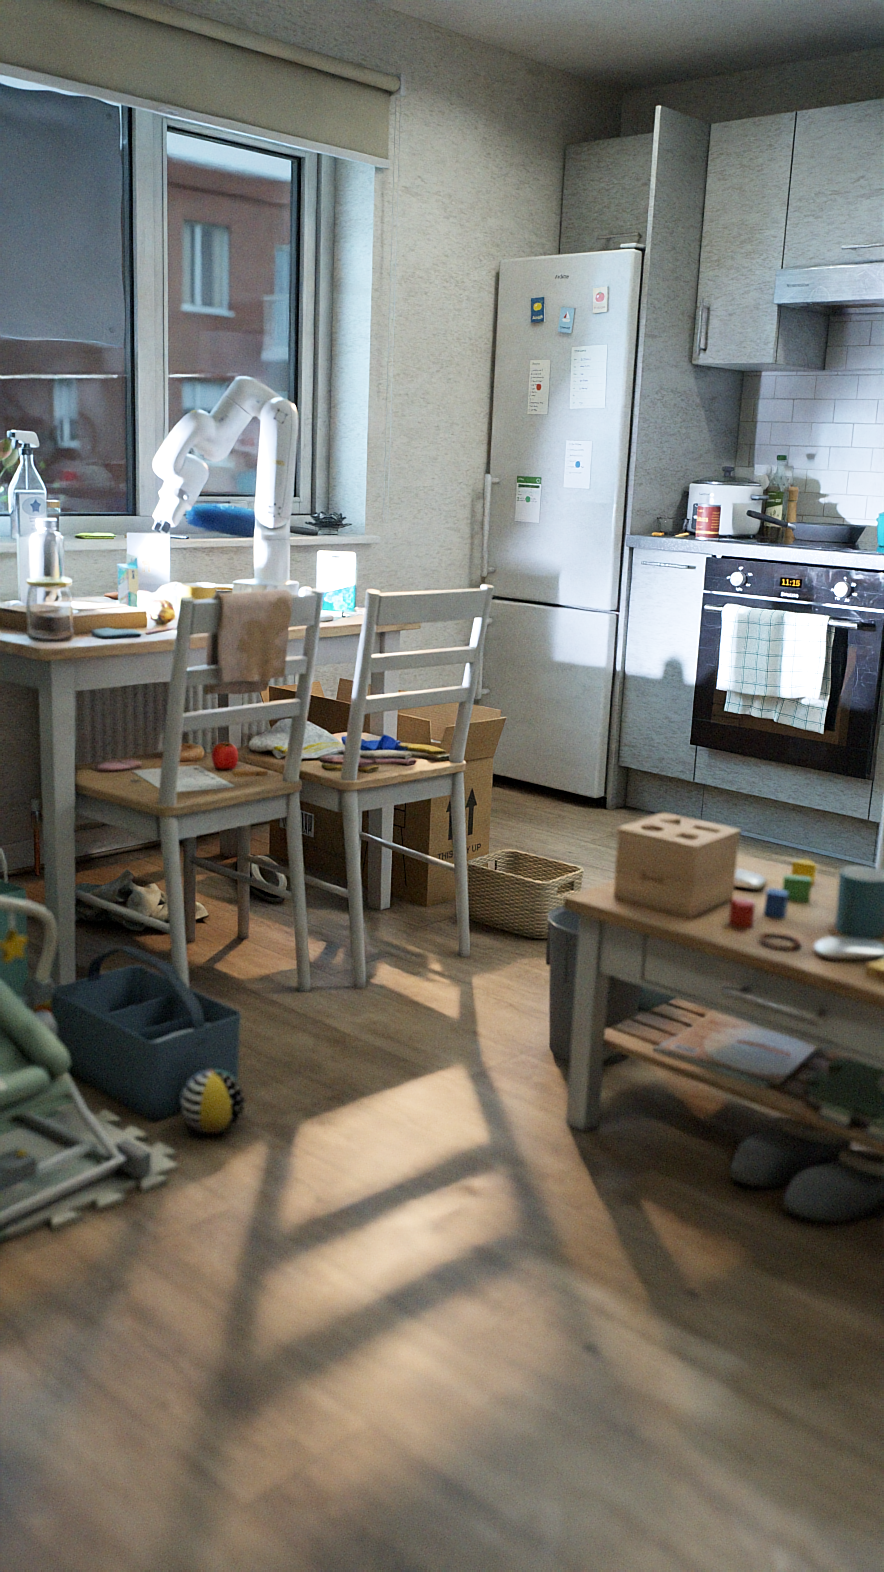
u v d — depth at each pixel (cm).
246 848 327.0
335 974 311.9
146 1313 188.1
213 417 311.7
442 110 434.7
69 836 284.2
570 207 477.0
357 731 293.3
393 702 298.2
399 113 422.3
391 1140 237.9
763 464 476.8
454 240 448.9
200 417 309.2
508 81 452.9
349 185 427.4
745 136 429.4
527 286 454.8
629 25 418.9
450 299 452.5
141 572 355.3
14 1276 195.1
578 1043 241.6
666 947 227.0
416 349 445.8
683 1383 178.4
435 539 468.6
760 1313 193.8
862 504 454.5
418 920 350.2
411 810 359.5
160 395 402.0
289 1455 162.7
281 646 275.8
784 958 210.8
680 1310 193.7
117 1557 146.9
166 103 362.8
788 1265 205.7
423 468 458.2
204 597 299.4
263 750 318.3
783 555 409.0
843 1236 214.1
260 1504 155.1
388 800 307.0
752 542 421.0
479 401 471.4
